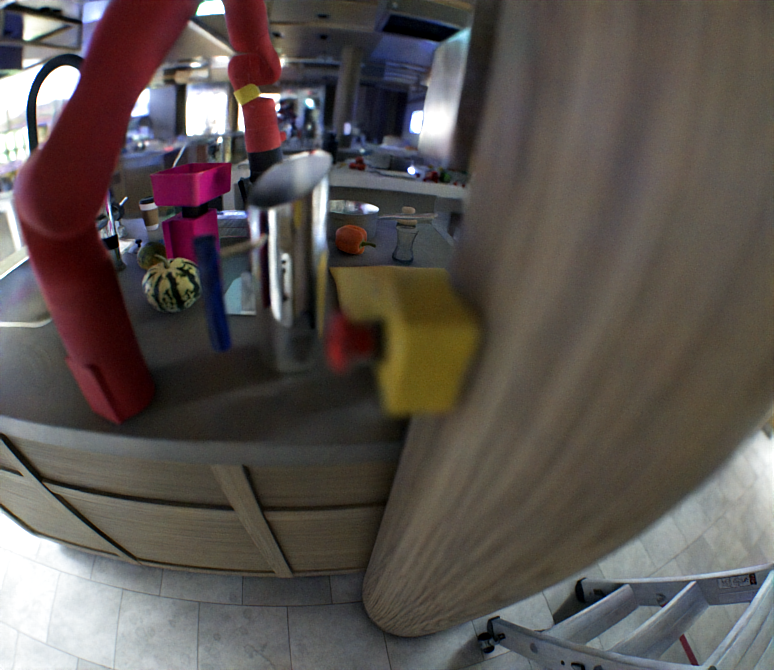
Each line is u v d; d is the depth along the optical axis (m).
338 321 0.191
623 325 0.117
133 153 3.351
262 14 0.347
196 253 0.283
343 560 0.756
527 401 0.165
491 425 0.191
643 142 0.088
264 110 0.514
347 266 0.782
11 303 0.551
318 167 0.379
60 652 0.321
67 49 1.289
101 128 0.183
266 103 0.509
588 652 0.383
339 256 0.828
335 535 0.624
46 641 0.320
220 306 0.325
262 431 0.359
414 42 3.385
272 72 0.466
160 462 0.388
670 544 0.968
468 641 0.722
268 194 0.387
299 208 0.328
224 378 0.418
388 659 0.661
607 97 0.093
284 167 0.380
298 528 0.575
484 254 0.181
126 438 0.303
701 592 0.411
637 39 0.072
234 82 0.457
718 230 0.079
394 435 0.387
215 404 0.377
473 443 0.209
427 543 0.299
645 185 0.094
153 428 0.322
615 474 0.141
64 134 0.155
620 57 0.081
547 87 0.115
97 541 0.571
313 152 0.372
